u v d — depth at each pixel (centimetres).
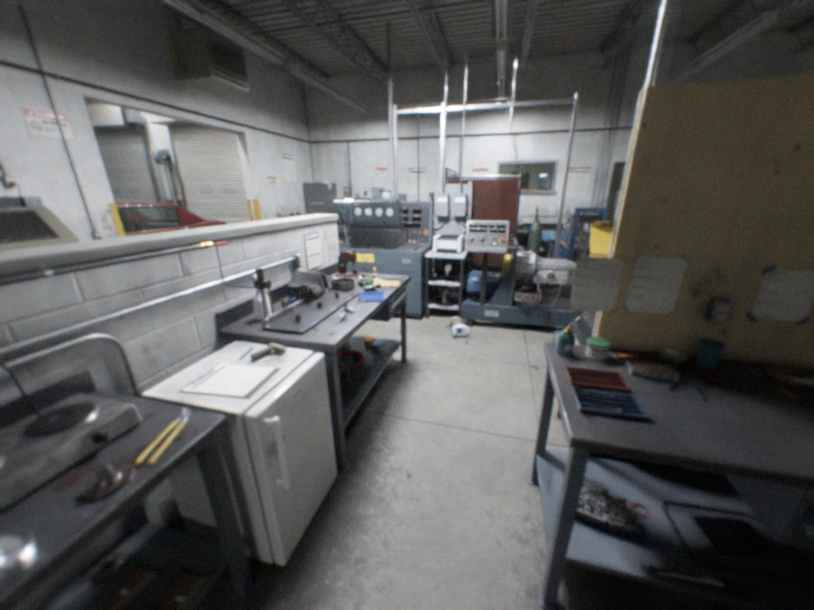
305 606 130.4
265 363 149.6
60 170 336.1
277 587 136.7
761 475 89.2
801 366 139.1
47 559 66.9
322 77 703.8
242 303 193.3
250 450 122.5
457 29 509.8
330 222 287.9
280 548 136.9
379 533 158.3
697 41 536.3
